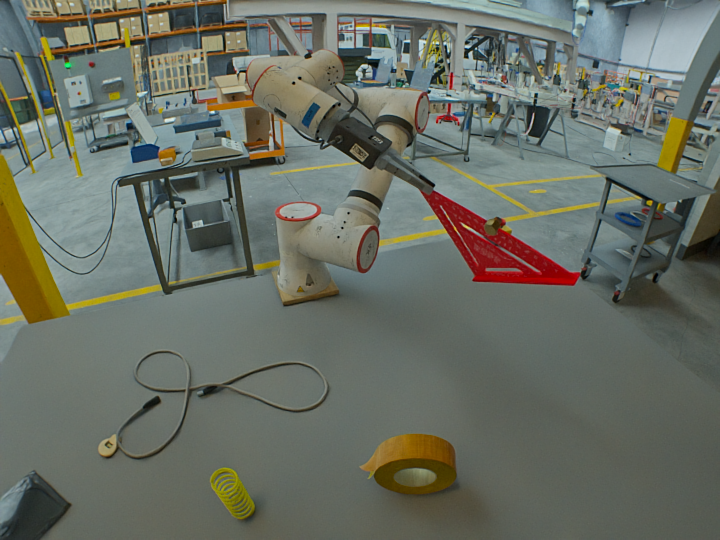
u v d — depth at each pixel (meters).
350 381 0.772
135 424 0.652
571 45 8.309
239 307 0.975
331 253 0.881
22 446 0.571
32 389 0.689
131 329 0.888
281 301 0.999
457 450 0.629
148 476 0.561
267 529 0.505
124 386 0.730
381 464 0.515
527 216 3.396
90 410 0.665
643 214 2.264
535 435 0.643
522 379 0.764
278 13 5.856
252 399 0.727
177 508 0.518
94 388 0.716
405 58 14.645
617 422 0.642
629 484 0.526
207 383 0.735
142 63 8.573
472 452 0.623
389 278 1.092
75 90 4.043
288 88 0.587
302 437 0.656
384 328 0.911
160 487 0.547
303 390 0.750
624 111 7.616
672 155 2.518
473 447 0.632
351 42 12.699
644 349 0.812
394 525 0.515
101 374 0.752
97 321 0.907
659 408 0.655
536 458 0.600
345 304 0.990
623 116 7.684
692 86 2.231
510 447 0.626
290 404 0.720
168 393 0.726
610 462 0.569
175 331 0.889
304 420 0.688
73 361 0.777
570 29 8.235
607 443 0.605
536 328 0.902
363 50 8.643
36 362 0.760
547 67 9.585
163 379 0.757
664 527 0.461
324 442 0.648
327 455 0.626
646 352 0.803
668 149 2.539
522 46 8.882
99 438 0.612
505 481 0.568
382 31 12.649
